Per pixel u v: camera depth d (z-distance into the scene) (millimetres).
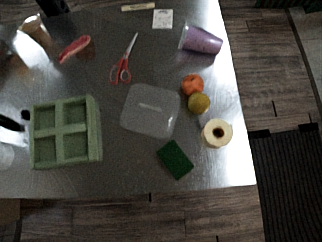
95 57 694
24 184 591
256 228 1279
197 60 670
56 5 1141
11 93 678
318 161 1361
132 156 597
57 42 722
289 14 1713
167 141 604
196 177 572
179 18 719
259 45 1638
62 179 590
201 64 666
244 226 1289
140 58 684
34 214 1374
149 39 702
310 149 1388
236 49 1637
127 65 679
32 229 1345
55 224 1350
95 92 659
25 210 1383
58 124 592
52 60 702
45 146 615
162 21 718
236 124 606
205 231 1297
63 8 1213
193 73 659
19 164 608
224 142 545
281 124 1456
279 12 1726
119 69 666
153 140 607
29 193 583
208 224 1308
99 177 586
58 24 745
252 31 1678
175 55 680
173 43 692
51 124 634
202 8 726
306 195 1305
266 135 1434
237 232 1282
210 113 620
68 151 598
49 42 697
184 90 614
